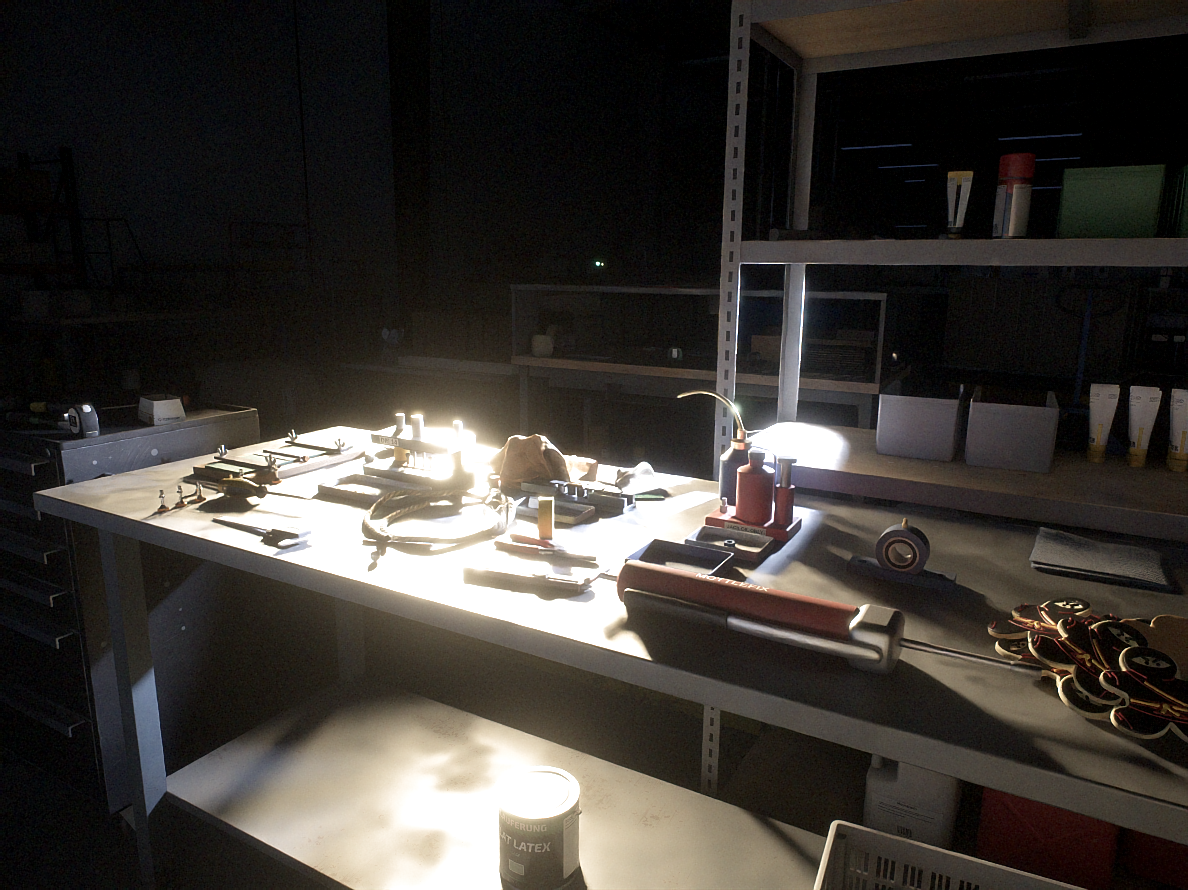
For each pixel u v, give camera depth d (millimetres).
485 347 4519
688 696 875
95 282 9623
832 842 1341
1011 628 926
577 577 1128
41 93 8909
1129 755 727
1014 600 1063
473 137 15235
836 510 1446
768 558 1207
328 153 12366
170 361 10543
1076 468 1566
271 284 11744
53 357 8614
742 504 1316
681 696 880
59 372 9388
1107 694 790
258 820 1632
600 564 1177
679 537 1296
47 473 1652
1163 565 1193
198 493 1466
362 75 12770
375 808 1671
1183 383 8455
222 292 11080
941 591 1090
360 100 12791
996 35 1649
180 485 1570
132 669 1627
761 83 27340
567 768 1809
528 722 2395
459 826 1620
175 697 1889
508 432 6152
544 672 2688
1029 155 1598
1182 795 673
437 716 2012
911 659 901
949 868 1320
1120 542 1291
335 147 12469
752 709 839
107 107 9521
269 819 1636
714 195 22680
